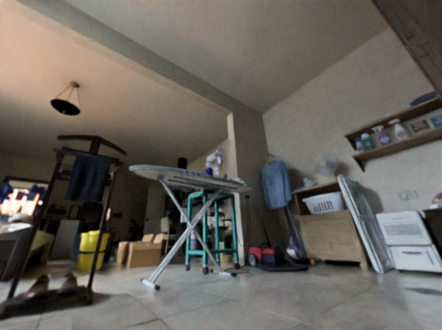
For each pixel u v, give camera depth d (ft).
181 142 16.036
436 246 4.872
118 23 7.281
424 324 2.045
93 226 18.641
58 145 15.986
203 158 18.196
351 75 8.449
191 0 6.653
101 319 2.432
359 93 8.001
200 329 2.085
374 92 7.548
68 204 18.606
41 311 2.776
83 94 10.657
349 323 2.128
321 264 7.147
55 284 4.705
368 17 7.312
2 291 4.077
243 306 2.788
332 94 8.977
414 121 6.368
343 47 8.437
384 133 6.516
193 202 17.818
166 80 8.448
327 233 6.569
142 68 7.838
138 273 6.158
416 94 6.485
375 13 7.187
